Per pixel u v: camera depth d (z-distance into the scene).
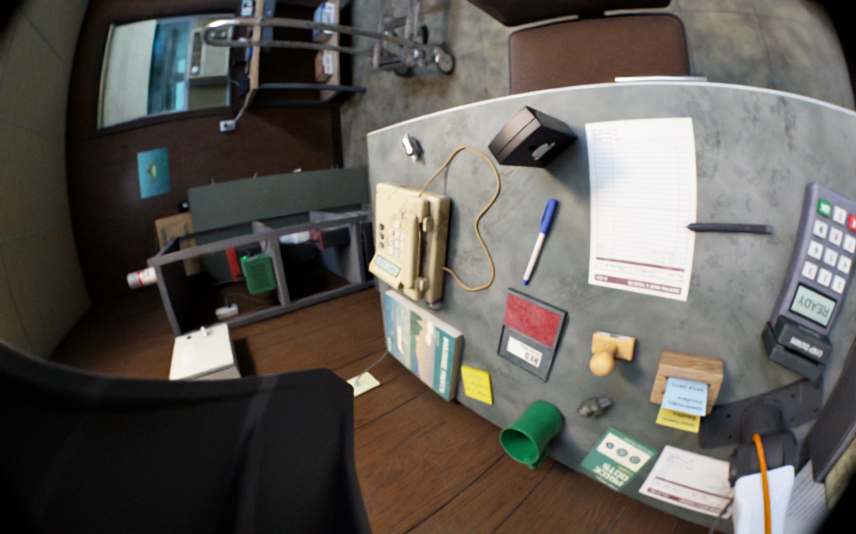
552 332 0.407
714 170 0.195
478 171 0.465
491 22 1.026
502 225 0.454
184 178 1.609
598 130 0.295
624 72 0.413
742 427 0.161
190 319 1.128
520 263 0.444
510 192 0.427
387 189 0.610
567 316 0.394
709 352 0.227
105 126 1.087
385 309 0.781
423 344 0.675
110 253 1.296
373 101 1.887
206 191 1.446
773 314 0.147
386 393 0.721
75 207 1.026
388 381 0.773
